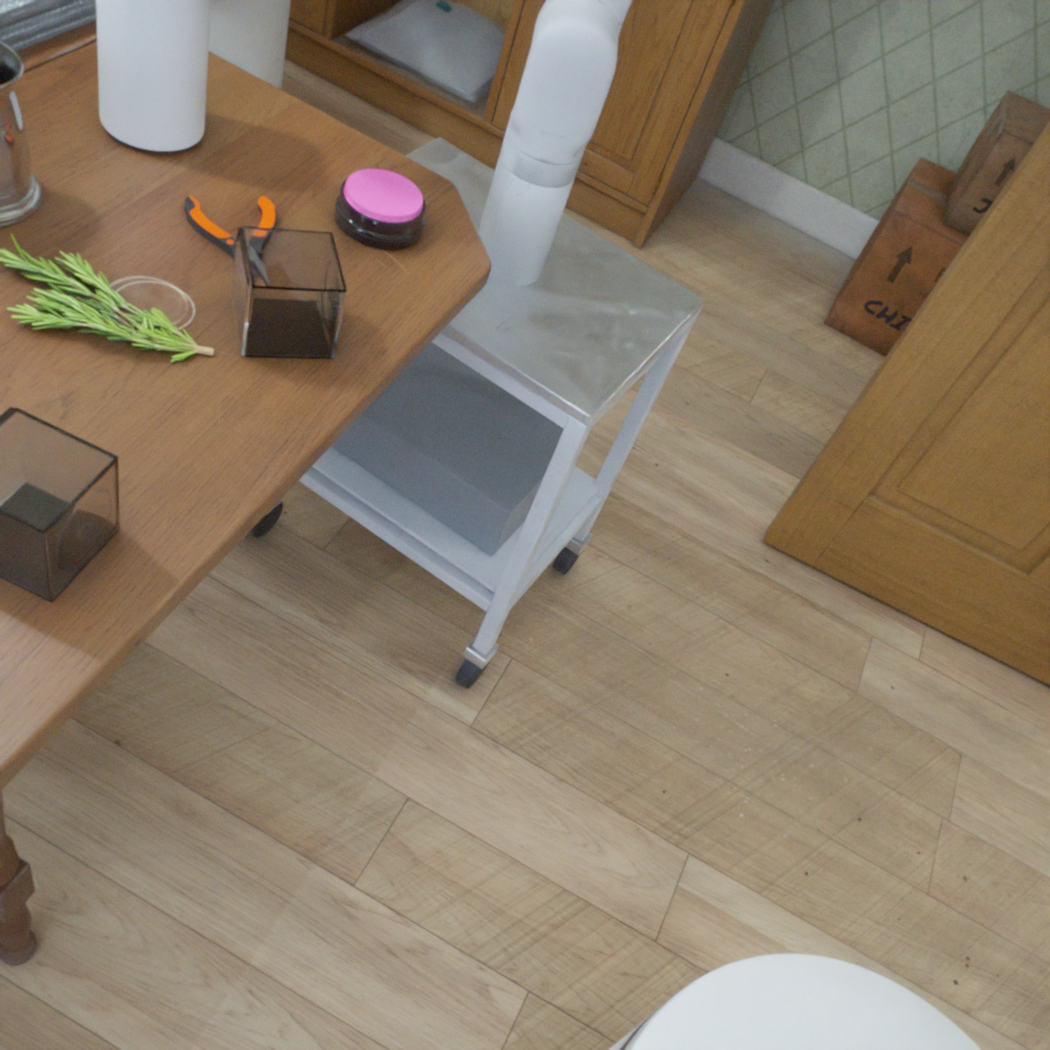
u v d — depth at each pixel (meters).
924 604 1.984
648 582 1.892
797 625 1.929
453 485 1.488
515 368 1.227
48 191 0.958
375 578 1.730
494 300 1.294
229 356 0.894
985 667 1.997
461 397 1.578
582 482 1.684
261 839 1.411
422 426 1.517
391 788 1.509
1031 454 1.706
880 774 1.769
